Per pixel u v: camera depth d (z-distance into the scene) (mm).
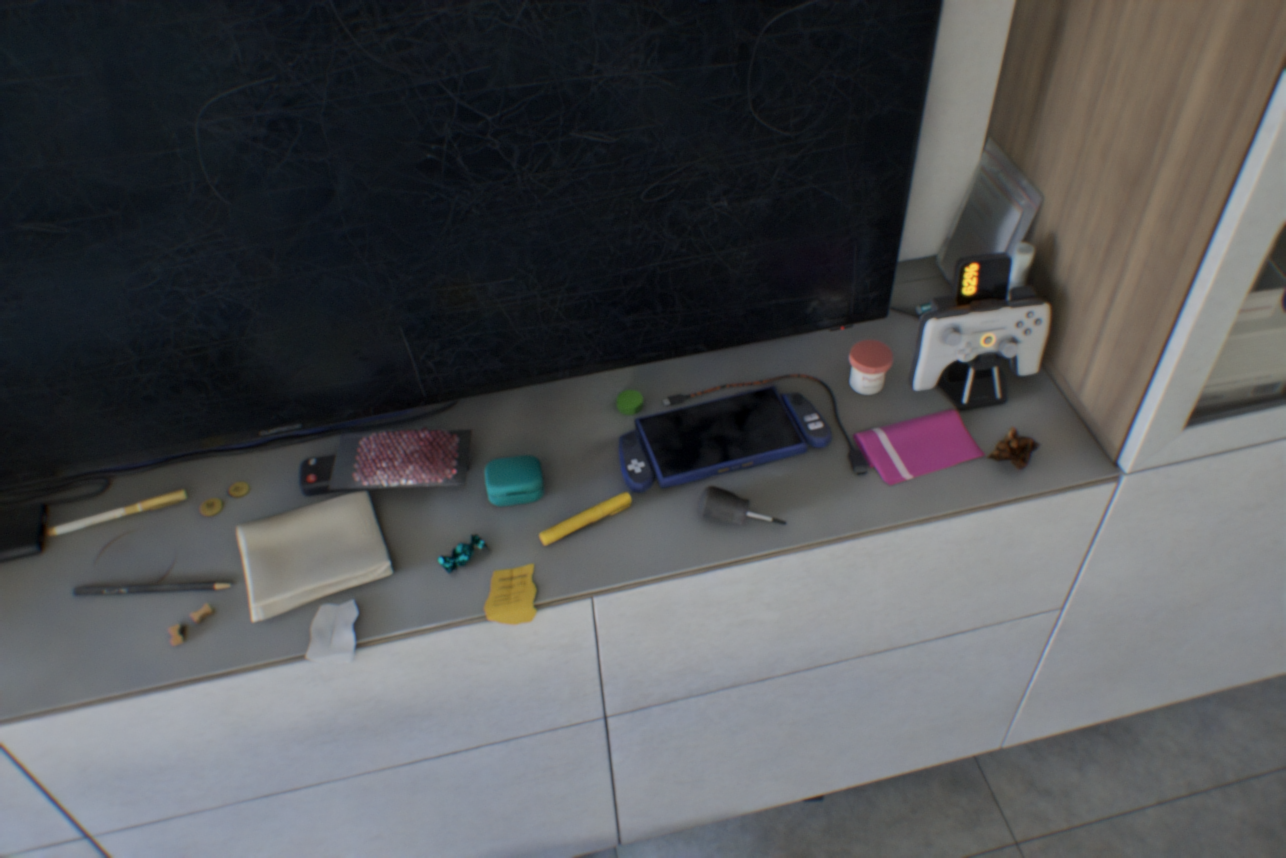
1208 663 1631
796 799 1617
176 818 1237
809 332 1312
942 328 1217
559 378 1266
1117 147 1095
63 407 1126
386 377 1204
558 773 1377
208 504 1209
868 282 1278
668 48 1004
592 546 1157
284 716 1142
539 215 1101
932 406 1282
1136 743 1794
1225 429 1186
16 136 915
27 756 1084
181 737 1124
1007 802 1733
